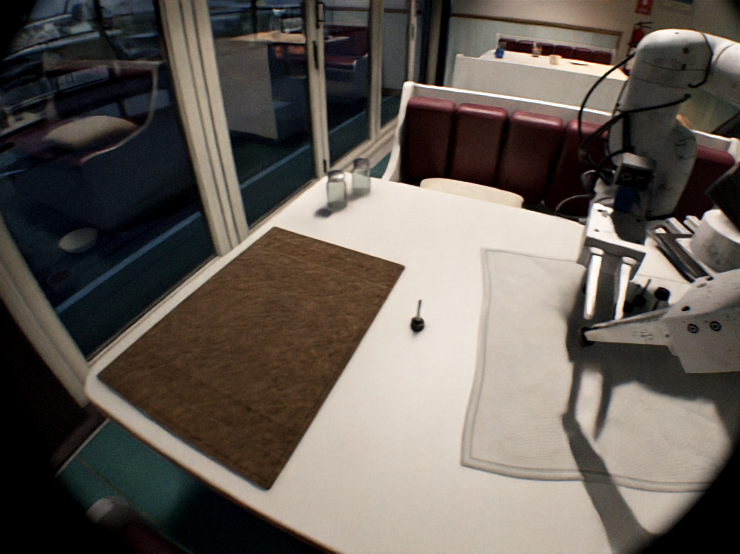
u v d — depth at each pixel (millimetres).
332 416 399
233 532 836
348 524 308
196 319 503
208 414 387
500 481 343
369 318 518
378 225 729
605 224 479
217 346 467
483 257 651
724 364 230
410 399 420
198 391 410
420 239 693
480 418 401
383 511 319
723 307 226
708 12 2862
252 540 825
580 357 472
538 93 2044
